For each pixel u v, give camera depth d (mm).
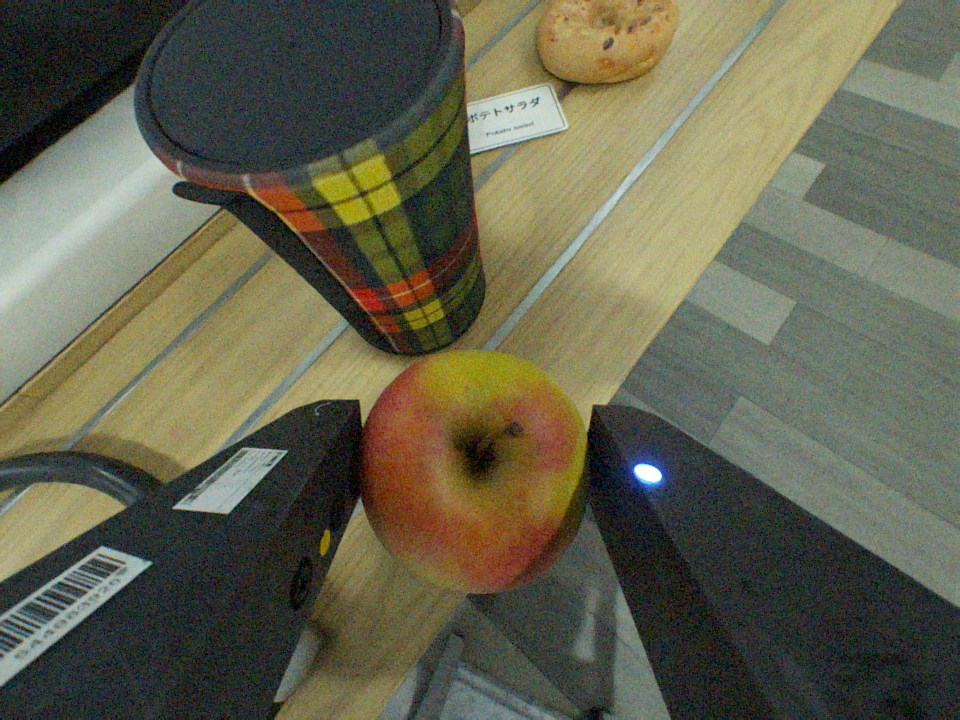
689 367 916
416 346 180
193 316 218
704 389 895
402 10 90
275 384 197
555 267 200
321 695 149
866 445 816
